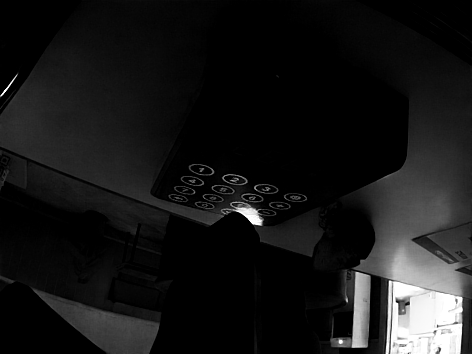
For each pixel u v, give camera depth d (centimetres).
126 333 322.8
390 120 13.9
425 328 497.3
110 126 20.3
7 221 291.5
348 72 13.5
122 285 328.9
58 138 22.3
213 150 15.6
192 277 8.1
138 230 324.4
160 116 18.9
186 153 16.3
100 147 22.8
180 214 32.1
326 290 78.0
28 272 287.8
